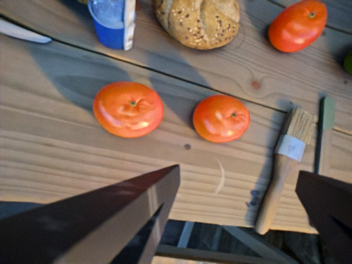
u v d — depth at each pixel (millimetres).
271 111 270
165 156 220
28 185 179
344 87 321
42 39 187
